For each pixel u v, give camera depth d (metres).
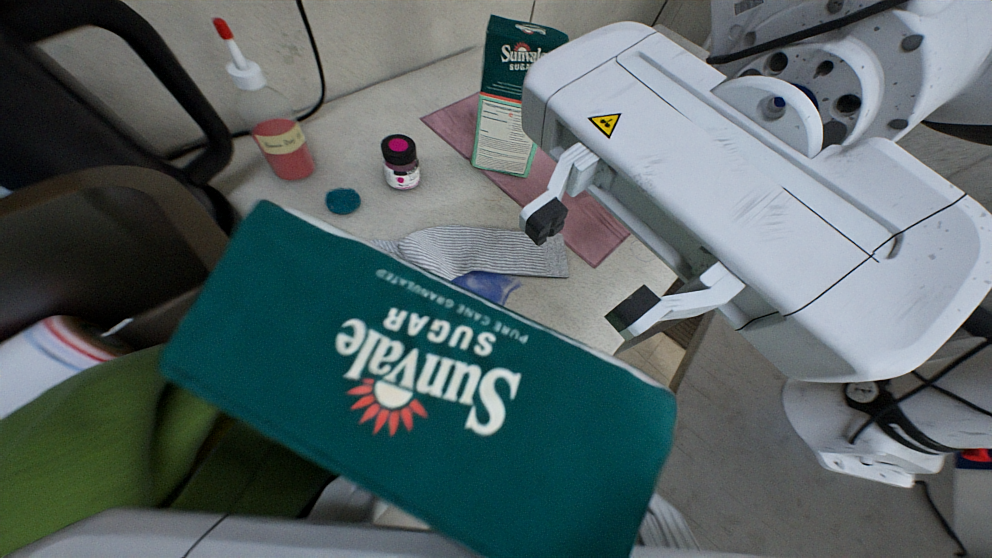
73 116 0.222
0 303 0.183
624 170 0.139
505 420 0.051
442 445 0.051
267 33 0.406
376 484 0.051
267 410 0.054
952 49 0.121
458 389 0.052
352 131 0.479
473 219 0.436
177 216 0.177
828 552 0.467
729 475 0.496
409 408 0.052
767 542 0.461
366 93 0.523
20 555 0.060
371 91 0.527
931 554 0.486
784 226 0.122
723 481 0.491
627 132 0.141
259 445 0.171
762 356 0.602
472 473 0.050
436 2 0.532
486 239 0.418
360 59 0.509
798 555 0.460
